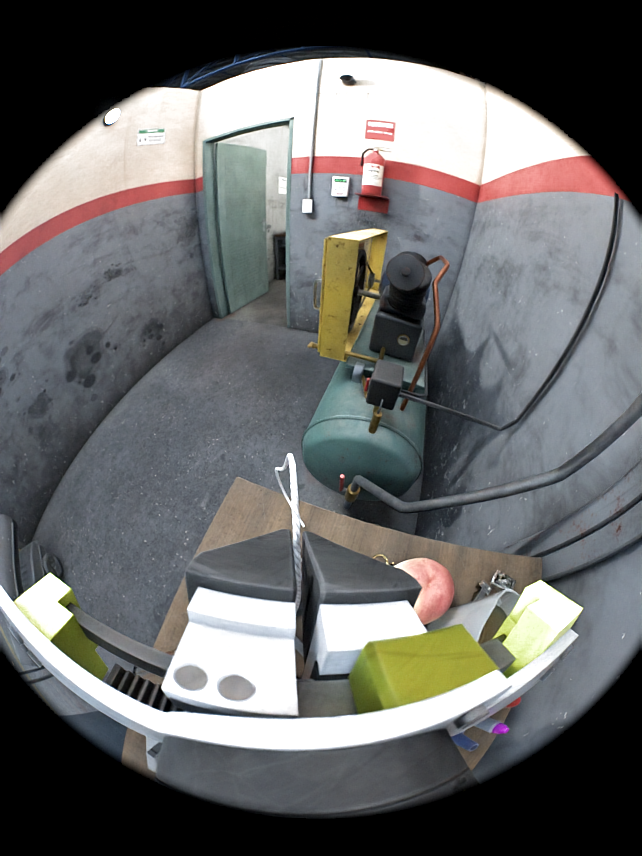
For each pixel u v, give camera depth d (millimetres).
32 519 725
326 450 745
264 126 681
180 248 1495
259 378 1737
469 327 1037
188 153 790
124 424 1403
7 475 524
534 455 410
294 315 2119
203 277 1963
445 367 1388
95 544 860
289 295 1961
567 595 168
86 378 1156
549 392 386
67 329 854
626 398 145
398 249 1368
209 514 1094
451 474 901
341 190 1095
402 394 589
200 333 2175
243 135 1027
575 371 291
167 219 1171
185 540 993
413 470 722
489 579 244
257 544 73
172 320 1838
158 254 1317
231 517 296
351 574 55
